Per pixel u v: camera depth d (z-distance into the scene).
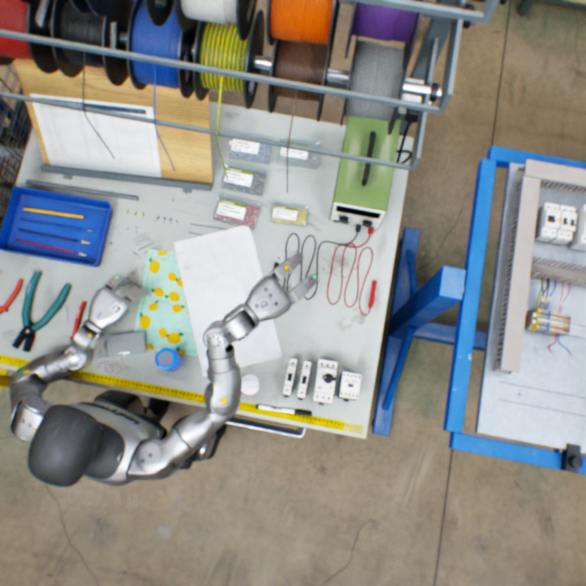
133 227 1.616
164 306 1.572
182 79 1.219
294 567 2.272
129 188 1.637
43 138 1.574
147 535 2.291
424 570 2.272
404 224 2.540
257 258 1.599
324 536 2.294
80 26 1.197
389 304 2.472
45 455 1.072
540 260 1.580
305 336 1.560
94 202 1.600
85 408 1.313
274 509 2.312
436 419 2.382
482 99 2.656
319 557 2.279
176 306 1.572
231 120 1.678
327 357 1.550
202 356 1.546
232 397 1.284
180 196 1.634
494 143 2.615
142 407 1.984
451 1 1.139
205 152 1.556
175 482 2.330
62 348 1.551
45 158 1.622
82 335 1.422
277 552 2.282
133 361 1.545
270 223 1.620
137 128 1.522
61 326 1.562
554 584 2.265
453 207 2.556
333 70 1.235
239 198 1.633
